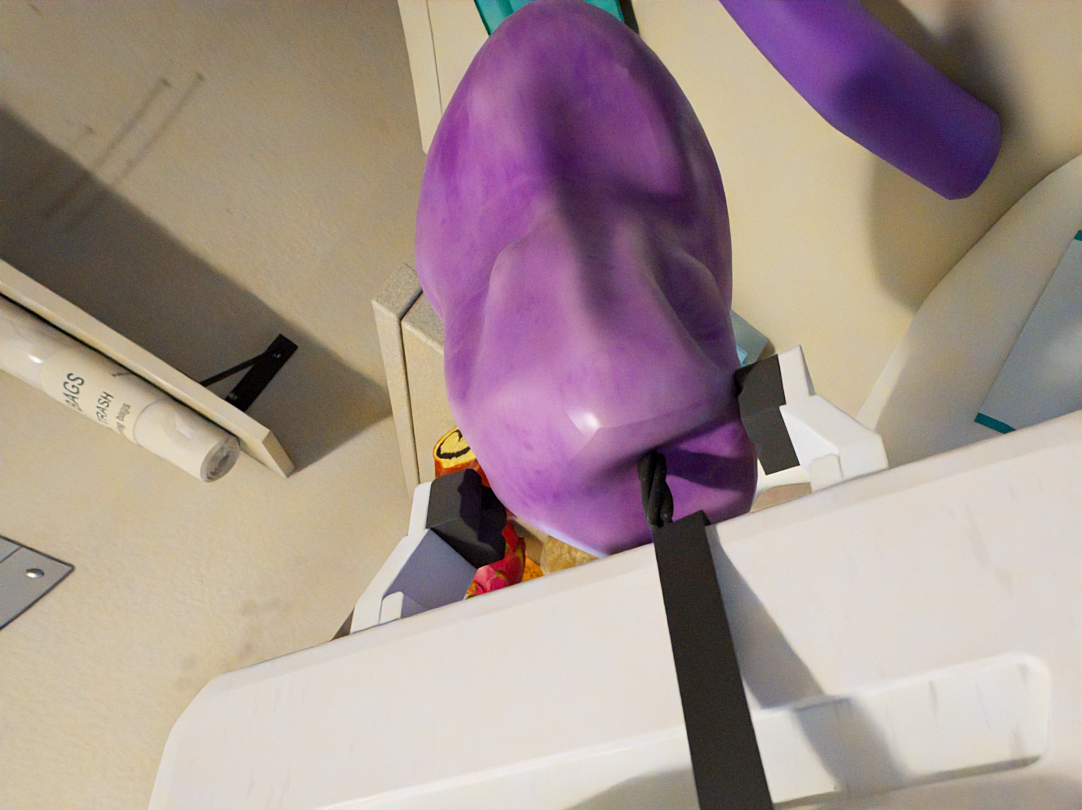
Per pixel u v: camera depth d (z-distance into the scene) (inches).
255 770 5.58
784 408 5.62
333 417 36.53
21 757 32.35
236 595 34.82
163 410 30.97
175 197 35.12
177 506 34.23
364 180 37.56
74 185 34.23
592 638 4.91
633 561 5.08
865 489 4.62
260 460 34.85
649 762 4.48
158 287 34.61
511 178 6.88
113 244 34.33
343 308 36.90
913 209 13.31
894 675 4.03
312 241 36.62
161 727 33.67
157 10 35.73
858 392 18.42
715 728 3.96
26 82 34.28
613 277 5.85
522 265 6.04
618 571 5.07
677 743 4.46
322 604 36.04
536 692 4.90
